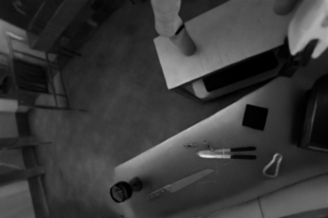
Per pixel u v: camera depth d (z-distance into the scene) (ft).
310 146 1.439
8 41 6.107
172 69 3.130
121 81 7.294
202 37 2.895
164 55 3.222
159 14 1.534
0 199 8.323
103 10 7.549
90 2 5.734
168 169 2.405
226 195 2.022
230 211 1.977
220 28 2.751
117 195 2.275
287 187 1.788
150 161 2.544
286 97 1.776
